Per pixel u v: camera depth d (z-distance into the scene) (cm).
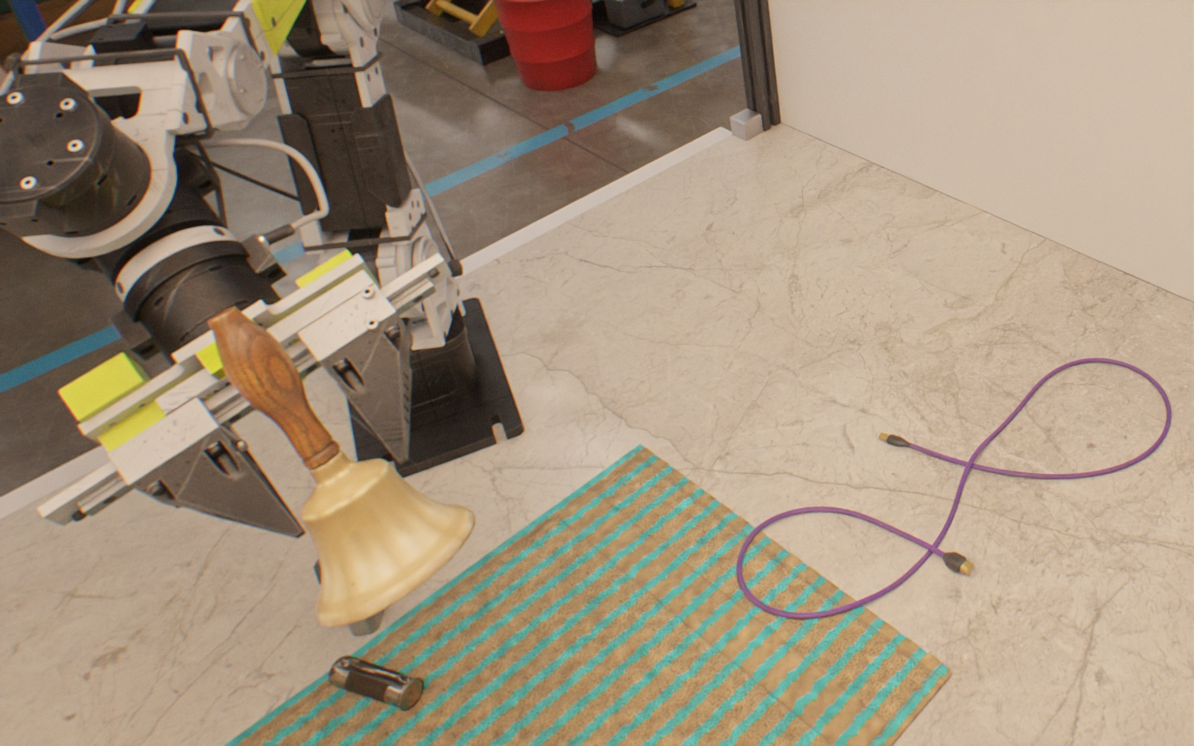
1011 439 99.2
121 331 58.2
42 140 52.7
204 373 56.9
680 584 85.7
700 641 81.6
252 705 77.5
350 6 84.9
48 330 238.3
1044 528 90.9
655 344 109.5
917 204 130.5
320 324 59.2
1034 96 117.2
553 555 87.9
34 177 52.0
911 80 127.7
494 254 122.2
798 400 103.1
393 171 90.3
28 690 78.4
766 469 96.0
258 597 84.9
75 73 59.4
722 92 330.2
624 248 122.8
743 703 77.5
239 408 57.9
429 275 62.9
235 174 90.5
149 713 77.0
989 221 127.7
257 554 88.2
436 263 63.0
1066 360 108.0
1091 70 111.2
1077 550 89.1
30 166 52.2
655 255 121.8
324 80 87.0
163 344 57.7
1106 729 76.5
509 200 281.3
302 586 85.7
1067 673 80.0
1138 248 117.1
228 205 278.5
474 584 85.5
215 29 73.6
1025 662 80.8
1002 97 120.1
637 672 79.4
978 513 92.2
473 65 343.8
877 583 86.3
